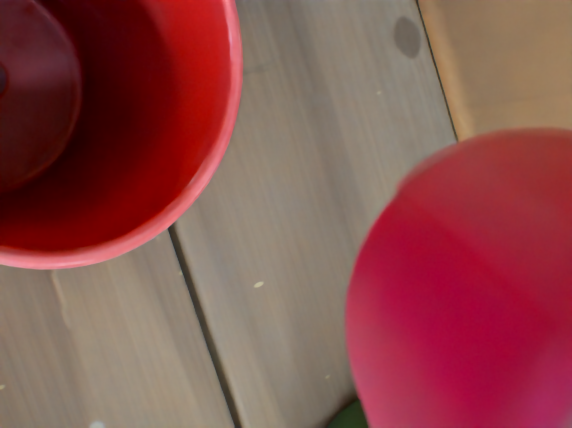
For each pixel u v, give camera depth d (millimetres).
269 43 390
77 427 356
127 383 364
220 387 382
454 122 424
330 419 403
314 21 399
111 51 330
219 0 277
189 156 281
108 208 286
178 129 292
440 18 408
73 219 287
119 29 321
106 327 361
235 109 277
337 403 404
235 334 384
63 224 284
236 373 384
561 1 349
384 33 413
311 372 399
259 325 388
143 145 305
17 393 346
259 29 388
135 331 365
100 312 360
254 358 387
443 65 417
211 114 281
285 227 393
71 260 257
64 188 323
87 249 259
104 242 262
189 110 291
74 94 347
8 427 345
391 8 415
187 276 380
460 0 394
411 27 419
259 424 388
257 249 388
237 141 384
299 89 396
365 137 409
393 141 415
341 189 404
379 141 412
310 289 398
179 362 373
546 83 370
